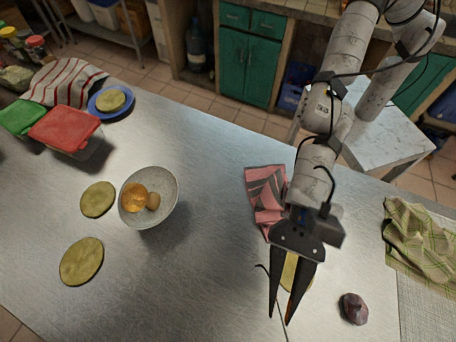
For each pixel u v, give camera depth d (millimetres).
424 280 521
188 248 549
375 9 338
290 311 355
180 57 2303
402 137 779
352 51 346
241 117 2108
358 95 904
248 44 1708
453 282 520
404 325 471
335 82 354
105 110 787
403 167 859
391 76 676
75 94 791
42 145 716
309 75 2148
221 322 466
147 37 2426
